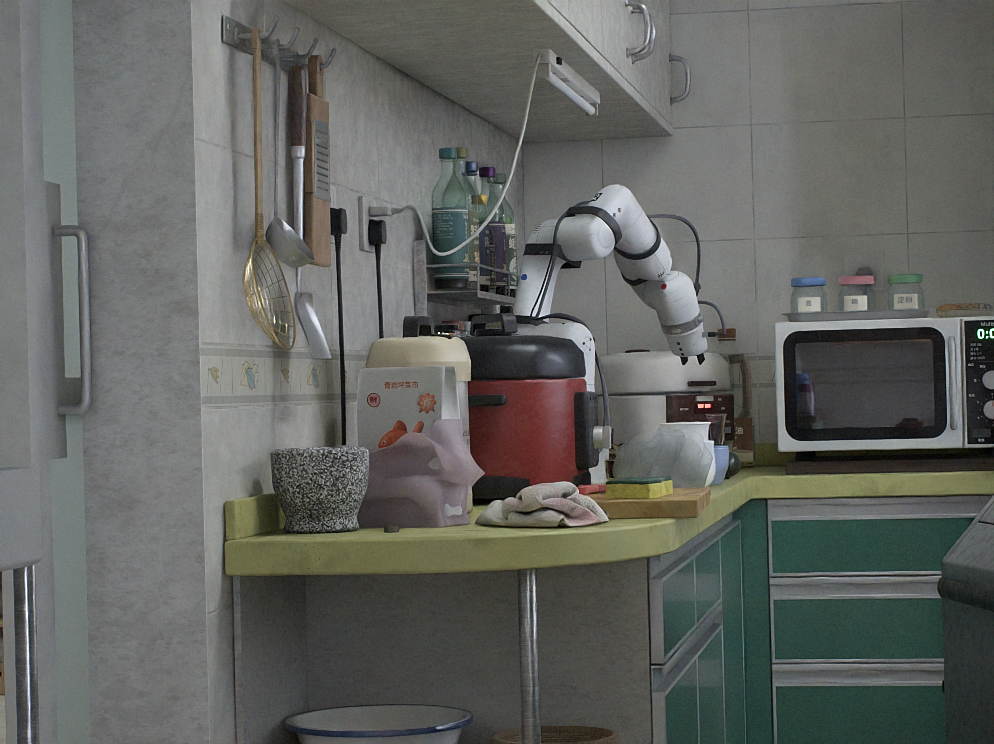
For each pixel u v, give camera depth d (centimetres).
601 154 522.8
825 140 513.9
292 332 330.6
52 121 294.1
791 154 515.2
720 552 411.9
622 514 320.6
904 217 510.9
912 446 455.1
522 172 525.9
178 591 287.7
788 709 460.9
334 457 304.1
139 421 288.6
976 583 339.9
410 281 407.7
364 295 373.8
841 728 459.0
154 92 288.2
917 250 510.4
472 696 325.2
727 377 482.1
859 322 456.9
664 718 320.6
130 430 288.8
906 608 456.8
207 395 290.7
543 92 437.5
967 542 351.8
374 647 327.7
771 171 516.0
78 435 300.2
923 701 456.2
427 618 326.3
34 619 180.3
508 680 324.3
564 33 365.7
